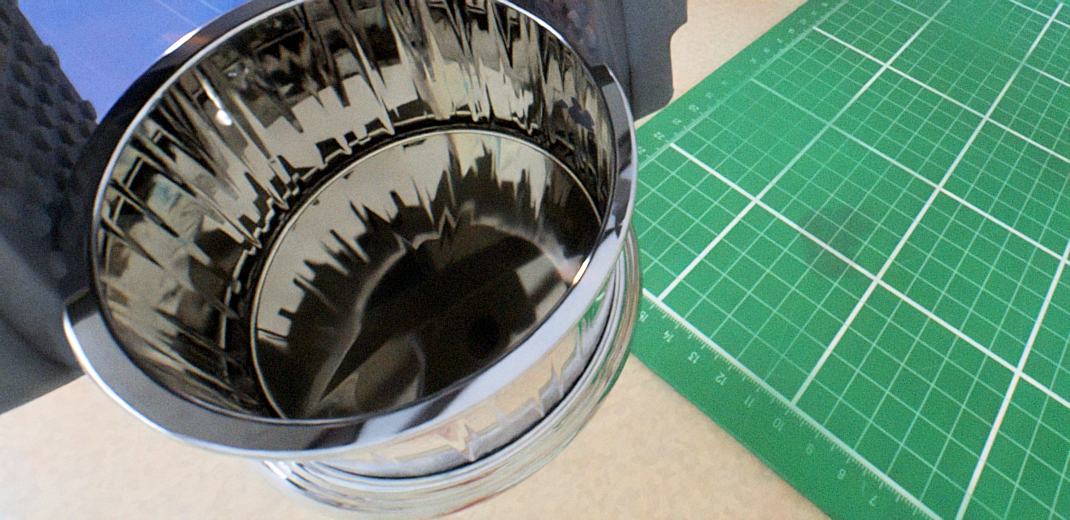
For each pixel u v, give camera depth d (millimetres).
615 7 85
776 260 227
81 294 60
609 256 76
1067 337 220
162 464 161
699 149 261
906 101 301
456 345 116
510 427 102
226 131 86
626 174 81
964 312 222
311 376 108
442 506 112
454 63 108
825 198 251
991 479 183
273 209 110
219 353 92
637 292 139
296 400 106
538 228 130
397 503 110
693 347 199
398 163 128
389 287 117
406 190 126
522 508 165
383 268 119
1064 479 185
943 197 260
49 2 290
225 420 59
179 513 154
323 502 108
